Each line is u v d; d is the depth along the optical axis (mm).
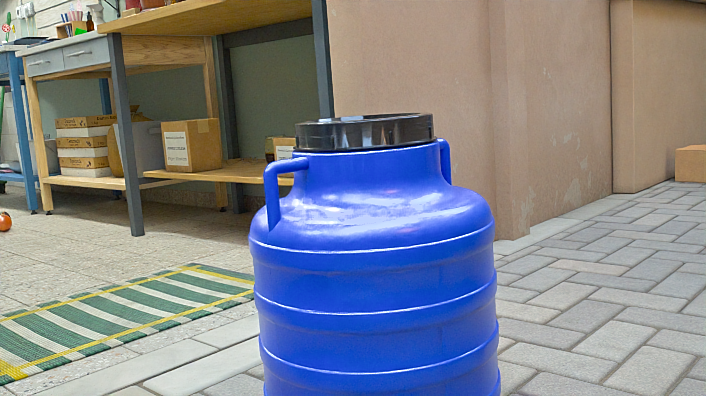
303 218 898
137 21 2387
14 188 4978
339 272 856
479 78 2089
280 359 939
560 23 2480
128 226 2973
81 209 3612
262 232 934
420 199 917
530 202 2378
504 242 2170
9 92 4909
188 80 3304
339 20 1721
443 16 1933
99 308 1745
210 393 1194
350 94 1736
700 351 1213
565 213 2567
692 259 1810
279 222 914
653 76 2953
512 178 2155
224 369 1296
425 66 1881
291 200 975
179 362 1344
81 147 3298
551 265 1860
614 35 2805
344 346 874
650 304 1483
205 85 3102
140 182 2718
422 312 866
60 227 3077
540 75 2386
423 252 856
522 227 2222
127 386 1252
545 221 2441
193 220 3008
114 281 2025
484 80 2111
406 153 917
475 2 2053
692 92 3387
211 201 3321
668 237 2073
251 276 1951
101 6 3621
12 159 5077
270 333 954
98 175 3251
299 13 2448
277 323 928
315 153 932
